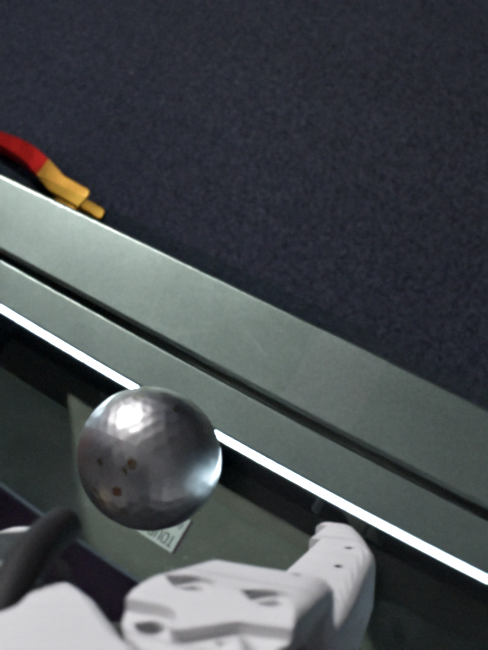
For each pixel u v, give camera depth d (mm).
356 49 1484
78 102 1588
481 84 1394
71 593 80
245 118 1476
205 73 1541
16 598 77
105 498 203
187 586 87
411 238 1311
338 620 102
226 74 1528
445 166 1347
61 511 97
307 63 1496
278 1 1576
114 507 203
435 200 1327
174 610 77
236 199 1413
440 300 1259
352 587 115
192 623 74
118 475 199
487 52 1419
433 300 1262
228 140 1466
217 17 1595
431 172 1348
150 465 198
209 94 1518
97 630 72
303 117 1449
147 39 1614
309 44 1513
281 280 1335
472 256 1274
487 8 1460
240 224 1392
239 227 1390
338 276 1315
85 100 1585
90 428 209
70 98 1598
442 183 1336
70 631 71
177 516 207
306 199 1382
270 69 1509
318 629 90
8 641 68
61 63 1645
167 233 1418
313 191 1385
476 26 1448
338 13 1530
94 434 206
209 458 208
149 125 1521
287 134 1442
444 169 1345
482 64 1411
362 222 1342
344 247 1332
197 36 1585
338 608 106
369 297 1289
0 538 98
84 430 212
